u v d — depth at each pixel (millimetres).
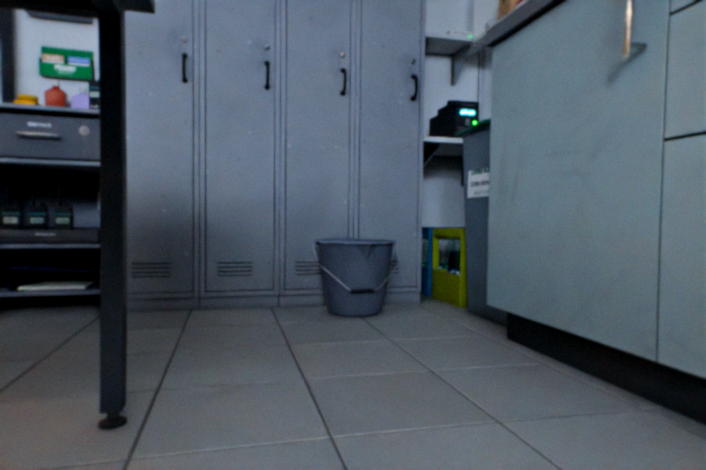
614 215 995
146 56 1828
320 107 1991
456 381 1098
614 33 1001
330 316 1809
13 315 1782
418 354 1313
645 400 1006
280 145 1958
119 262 836
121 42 828
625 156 969
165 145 1853
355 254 1744
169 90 1851
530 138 1270
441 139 2198
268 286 1963
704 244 812
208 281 1906
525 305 1287
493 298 1441
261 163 1941
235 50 1904
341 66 2007
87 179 2242
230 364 1204
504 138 1389
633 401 998
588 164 1067
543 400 992
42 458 738
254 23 1918
